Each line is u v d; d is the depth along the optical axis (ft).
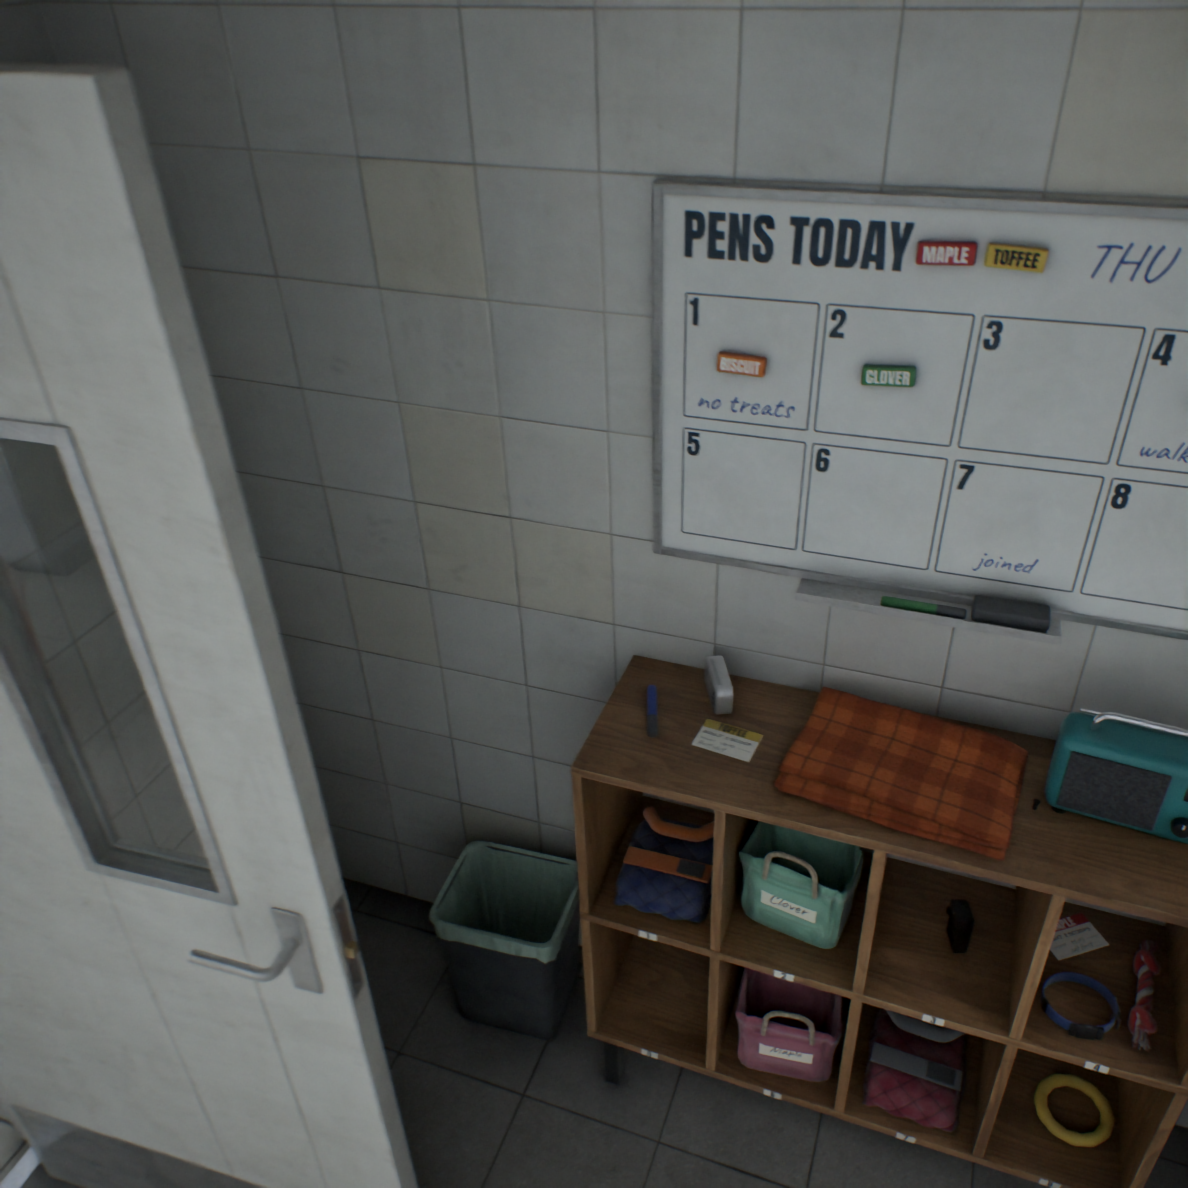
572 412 5.657
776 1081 6.636
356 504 6.580
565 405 5.648
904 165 4.448
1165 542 4.894
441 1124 7.188
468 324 5.588
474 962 7.314
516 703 7.073
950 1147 6.273
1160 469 4.723
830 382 5.019
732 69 4.478
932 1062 6.538
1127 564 5.013
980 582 5.324
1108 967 5.911
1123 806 5.029
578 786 5.690
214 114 5.446
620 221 4.996
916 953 6.009
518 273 5.326
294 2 4.982
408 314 5.686
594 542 6.088
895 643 5.748
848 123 4.436
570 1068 7.495
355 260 5.621
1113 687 5.441
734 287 4.931
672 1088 7.354
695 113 4.623
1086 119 4.140
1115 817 5.082
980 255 4.495
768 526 5.569
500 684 7.026
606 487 5.846
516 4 4.640
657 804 7.013
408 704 7.467
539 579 6.393
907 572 5.434
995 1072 5.846
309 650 7.514
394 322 5.746
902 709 5.740
